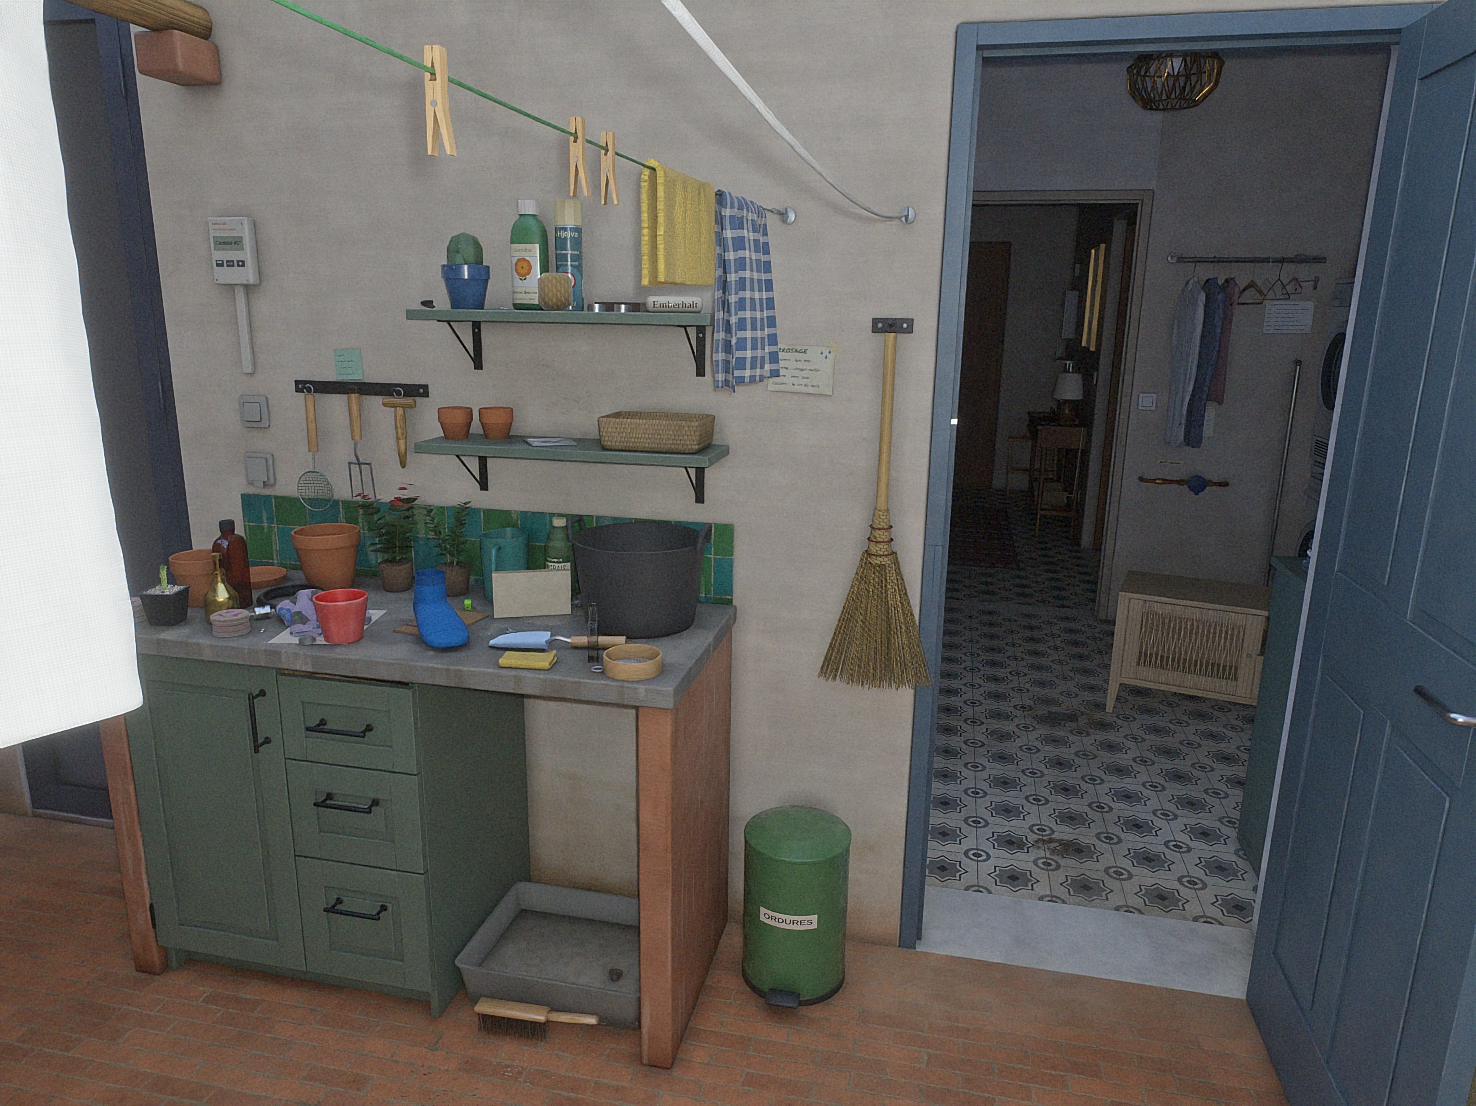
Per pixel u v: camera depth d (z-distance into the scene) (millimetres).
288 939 2261
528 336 2361
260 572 2582
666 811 1959
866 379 2210
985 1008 2306
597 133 2215
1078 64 4656
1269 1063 2150
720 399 2293
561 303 2146
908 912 2492
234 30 2346
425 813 2124
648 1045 2100
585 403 2368
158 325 2588
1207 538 5019
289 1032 2197
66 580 391
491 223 2317
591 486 2414
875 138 2090
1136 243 4816
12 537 376
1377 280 1870
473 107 2263
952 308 2135
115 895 2689
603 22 2157
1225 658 4116
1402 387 1739
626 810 2604
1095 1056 2163
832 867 2245
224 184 2443
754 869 2280
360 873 2171
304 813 2167
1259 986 2250
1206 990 2378
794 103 2109
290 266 2455
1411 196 1755
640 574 2086
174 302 2550
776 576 2363
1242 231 4667
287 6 561
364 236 2394
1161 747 3700
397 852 2136
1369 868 1752
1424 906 1541
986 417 8899
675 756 1962
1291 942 2080
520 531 2441
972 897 2738
